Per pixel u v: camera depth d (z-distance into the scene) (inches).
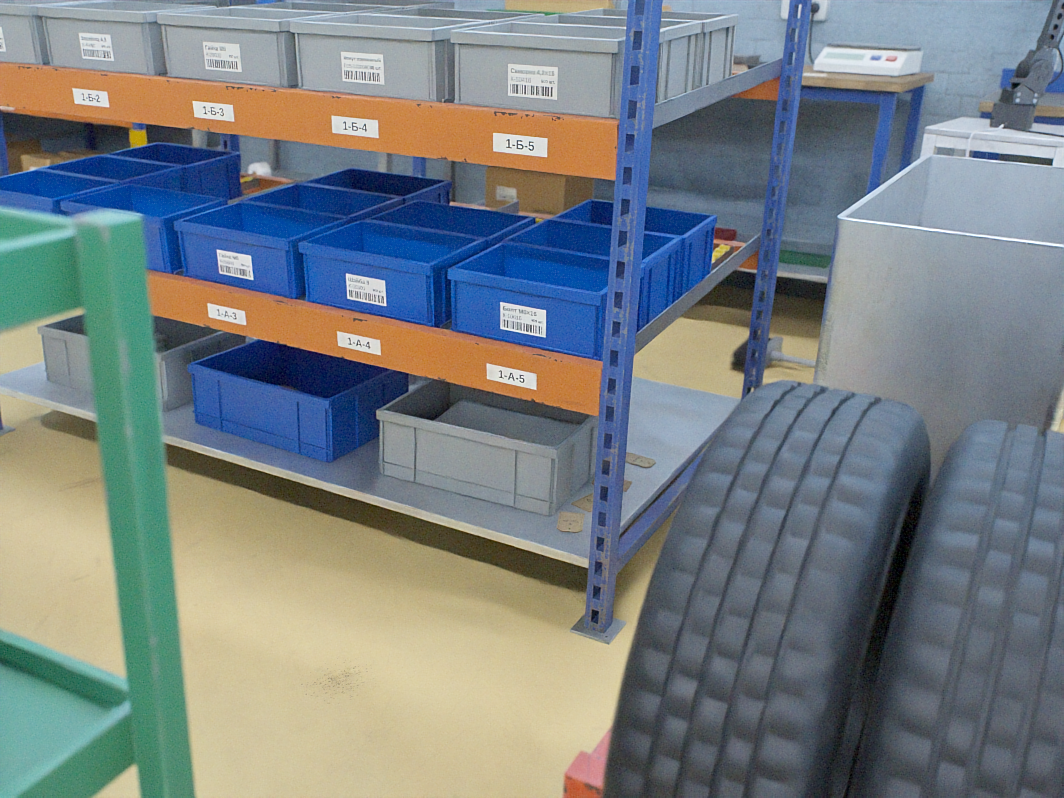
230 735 63.67
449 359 74.14
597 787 38.45
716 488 35.83
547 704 67.69
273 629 74.39
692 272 84.70
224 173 107.79
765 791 31.90
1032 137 105.58
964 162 89.84
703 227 84.00
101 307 25.79
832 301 62.97
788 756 31.67
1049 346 57.99
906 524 45.41
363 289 77.37
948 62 146.29
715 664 33.03
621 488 72.15
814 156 158.69
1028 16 140.12
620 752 34.05
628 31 61.08
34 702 31.90
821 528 34.27
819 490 34.96
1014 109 111.78
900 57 132.88
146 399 27.10
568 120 64.29
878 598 34.35
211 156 110.49
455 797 59.50
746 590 33.45
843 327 63.10
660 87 70.46
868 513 34.45
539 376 70.99
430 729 64.92
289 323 80.28
